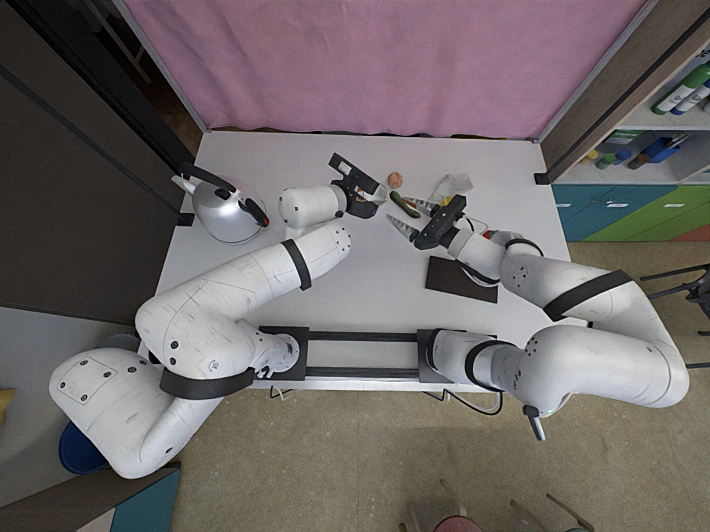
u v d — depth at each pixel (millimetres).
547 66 960
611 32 852
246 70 993
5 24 888
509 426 1617
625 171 1357
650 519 1475
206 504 1453
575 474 1540
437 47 908
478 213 1107
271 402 1633
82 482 1264
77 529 905
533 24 833
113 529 1035
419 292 983
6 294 964
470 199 1130
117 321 1440
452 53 915
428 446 1571
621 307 359
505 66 956
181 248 1022
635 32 934
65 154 1097
